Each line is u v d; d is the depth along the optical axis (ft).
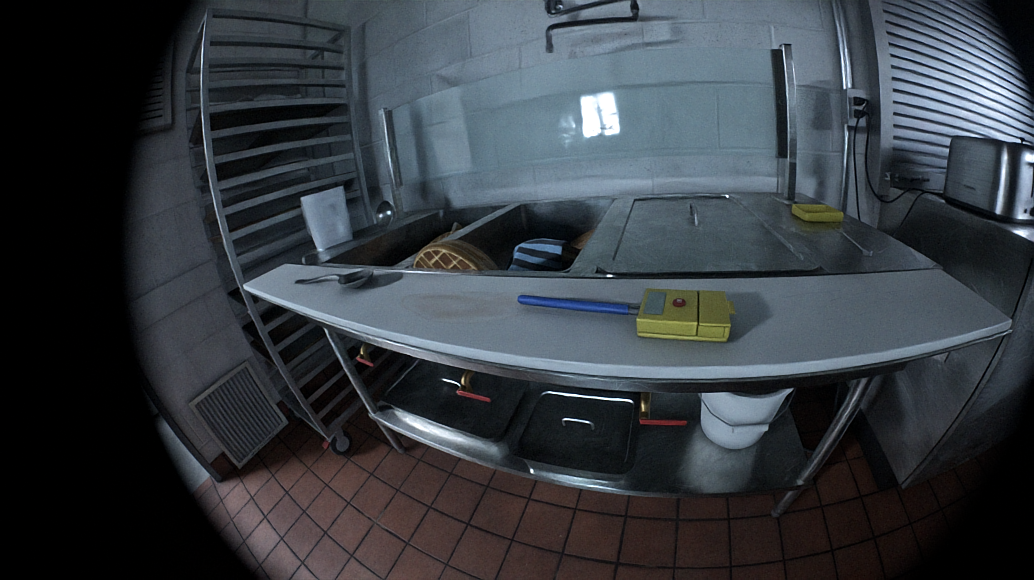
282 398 2.827
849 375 1.116
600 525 2.179
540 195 3.283
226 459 1.629
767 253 1.290
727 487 1.774
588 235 2.790
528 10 2.582
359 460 2.677
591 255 1.482
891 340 0.566
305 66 2.326
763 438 2.127
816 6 1.889
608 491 1.979
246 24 1.967
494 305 1.079
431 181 3.545
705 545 1.796
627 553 1.859
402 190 3.706
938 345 0.482
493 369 1.591
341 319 1.010
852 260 1.069
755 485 1.716
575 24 2.173
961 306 0.548
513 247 2.916
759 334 0.751
